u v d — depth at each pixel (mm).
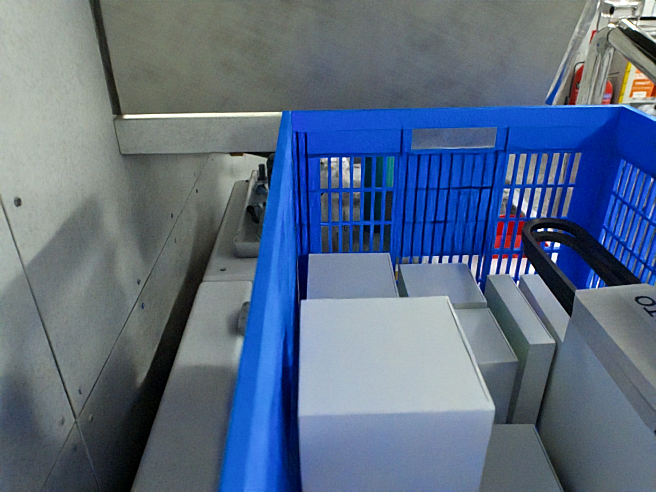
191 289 1082
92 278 602
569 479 519
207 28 628
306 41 639
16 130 455
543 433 580
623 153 610
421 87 670
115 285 671
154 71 650
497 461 504
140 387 757
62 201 535
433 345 367
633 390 406
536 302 642
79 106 579
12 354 441
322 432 320
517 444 521
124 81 655
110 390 648
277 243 348
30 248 472
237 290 935
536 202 3536
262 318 256
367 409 316
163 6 615
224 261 1025
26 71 473
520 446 519
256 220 1097
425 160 633
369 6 622
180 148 695
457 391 328
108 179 656
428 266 676
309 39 638
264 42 638
